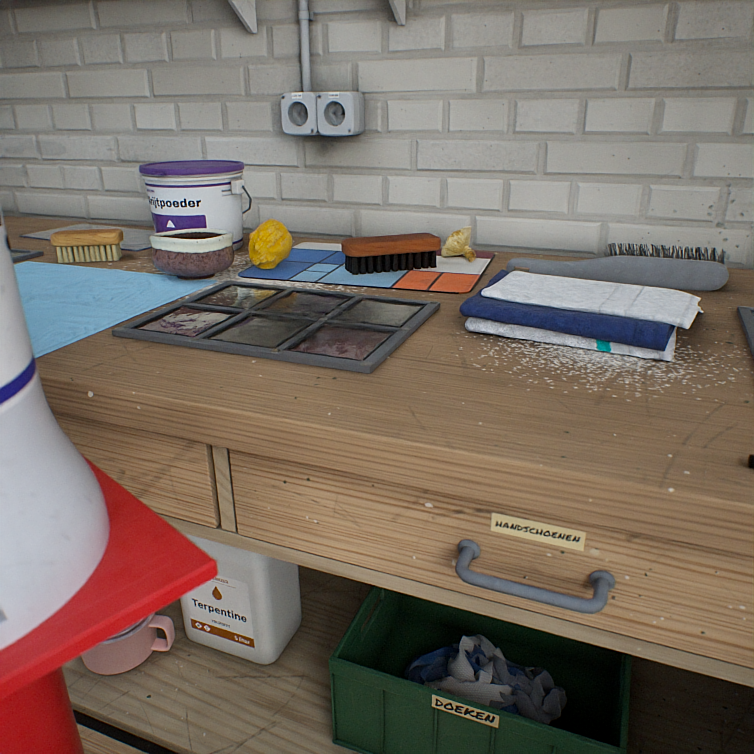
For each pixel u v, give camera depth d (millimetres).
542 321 675
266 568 1051
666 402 557
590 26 969
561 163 1050
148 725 1022
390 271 982
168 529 406
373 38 1089
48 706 412
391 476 515
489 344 693
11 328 327
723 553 478
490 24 1015
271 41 1160
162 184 1055
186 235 999
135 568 372
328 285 921
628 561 510
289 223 1276
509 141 1070
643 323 637
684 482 441
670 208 1015
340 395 577
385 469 514
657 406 550
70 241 1052
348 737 977
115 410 607
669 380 601
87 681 1101
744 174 961
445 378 610
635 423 522
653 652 534
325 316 762
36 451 344
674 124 971
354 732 967
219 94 1233
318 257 1075
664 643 525
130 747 1009
